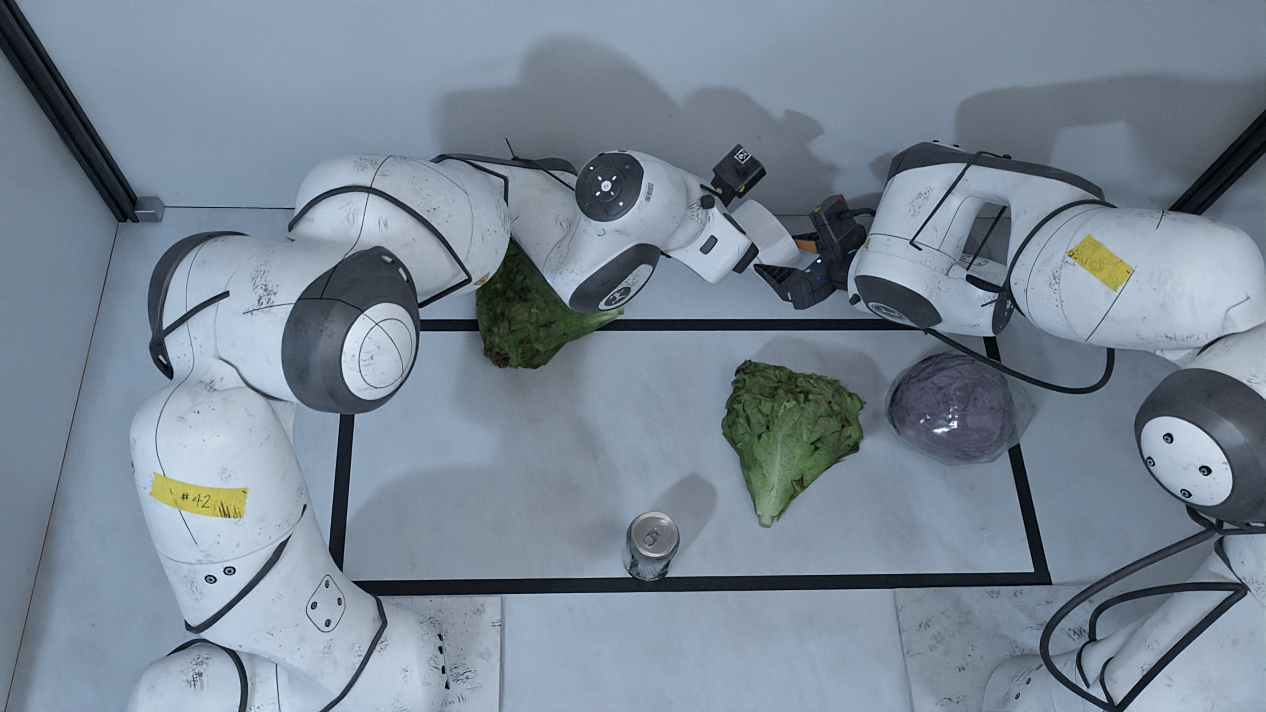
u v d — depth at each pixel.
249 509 0.660
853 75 1.227
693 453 1.309
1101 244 0.727
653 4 1.112
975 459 1.255
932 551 1.272
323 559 0.739
